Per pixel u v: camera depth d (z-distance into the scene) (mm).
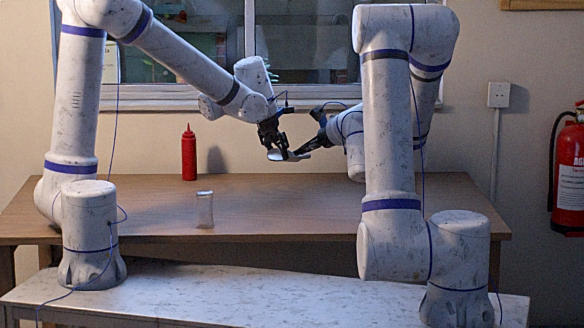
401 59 2831
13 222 3313
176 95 3883
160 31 3060
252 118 3278
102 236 3029
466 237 2707
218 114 3390
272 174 3858
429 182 3759
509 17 3775
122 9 2960
